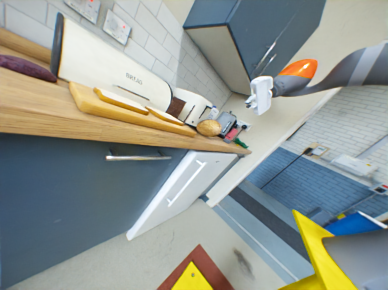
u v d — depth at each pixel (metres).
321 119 2.259
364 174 1.923
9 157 0.174
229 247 1.013
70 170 0.241
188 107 0.605
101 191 0.335
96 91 0.266
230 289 0.742
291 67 0.510
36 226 0.284
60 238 0.366
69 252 0.453
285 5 0.598
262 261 1.032
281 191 2.539
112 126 0.195
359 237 0.283
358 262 0.245
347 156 1.985
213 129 0.505
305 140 2.371
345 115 2.085
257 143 1.138
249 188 2.492
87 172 0.268
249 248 1.096
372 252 0.245
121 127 0.206
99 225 0.451
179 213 1.104
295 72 0.495
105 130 0.193
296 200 2.387
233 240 1.098
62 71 0.308
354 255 0.256
